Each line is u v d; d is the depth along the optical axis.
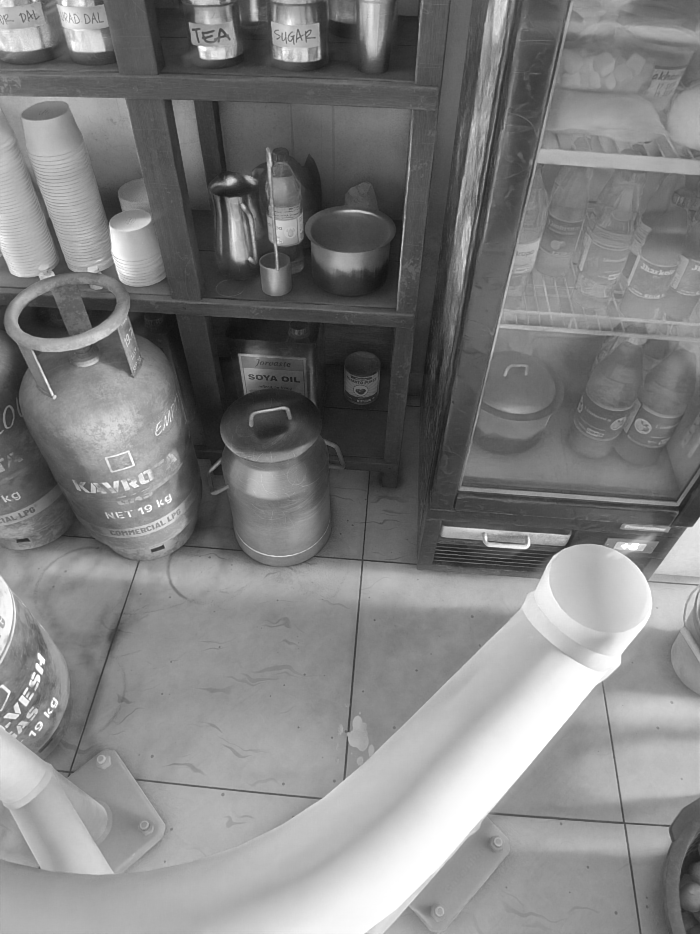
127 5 0.972
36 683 1.208
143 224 1.362
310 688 1.492
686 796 1.346
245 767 1.377
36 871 0.386
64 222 1.367
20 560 1.698
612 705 1.473
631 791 1.353
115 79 1.051
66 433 1.271
